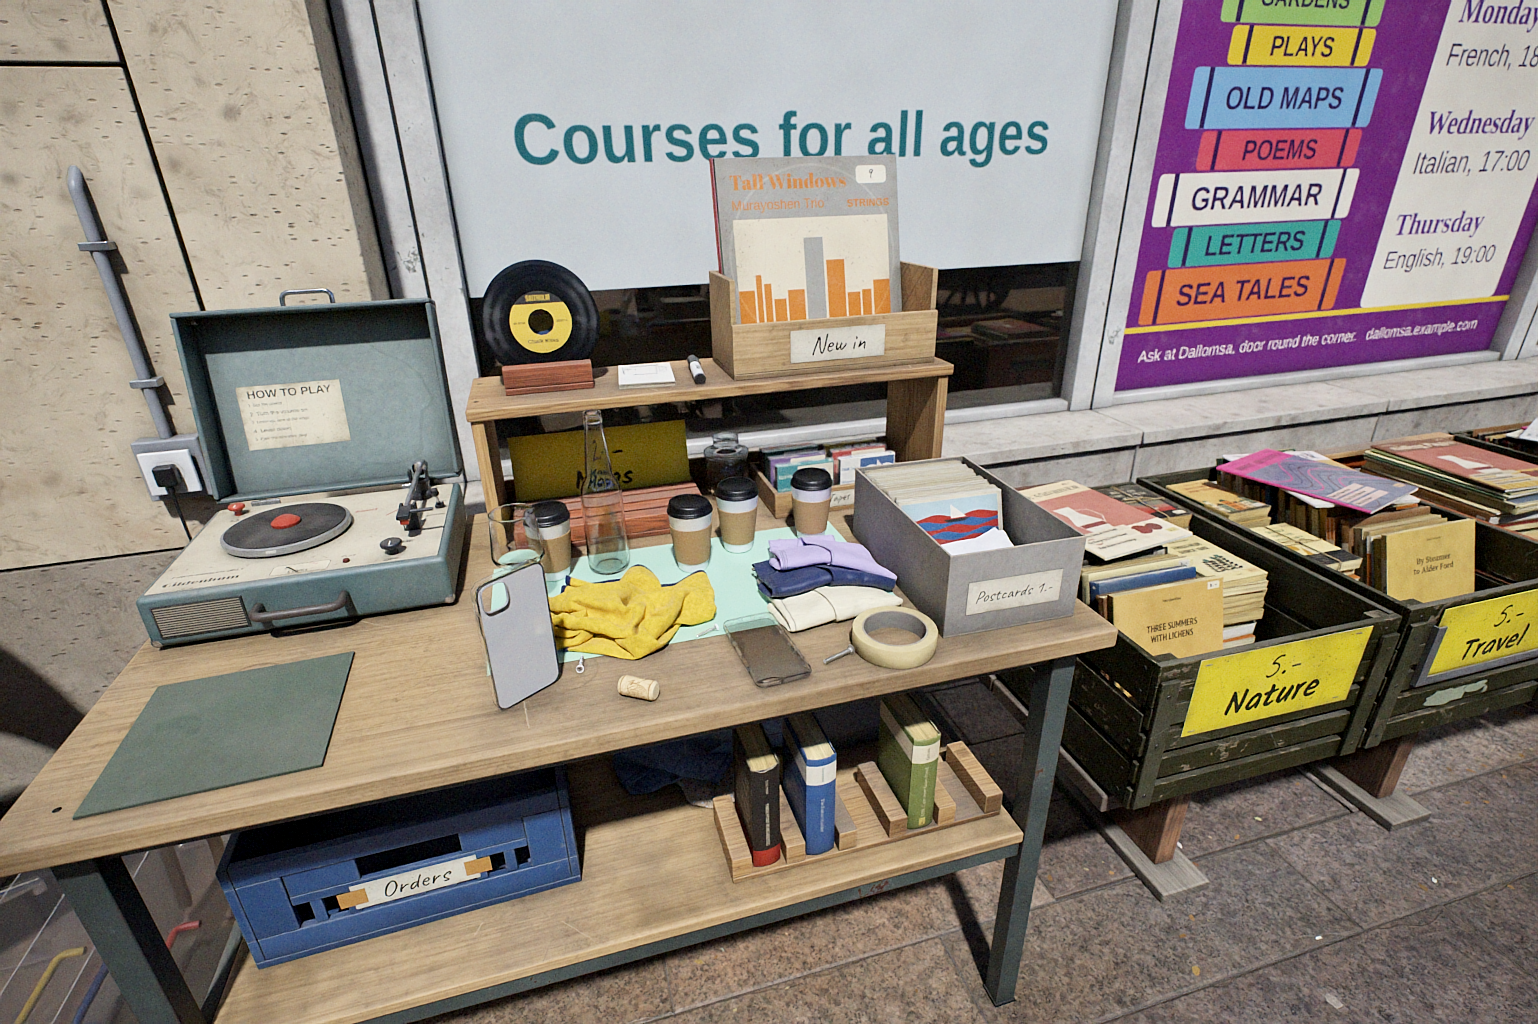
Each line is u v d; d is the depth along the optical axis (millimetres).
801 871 1054
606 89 1643
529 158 1654
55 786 739
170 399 1432
